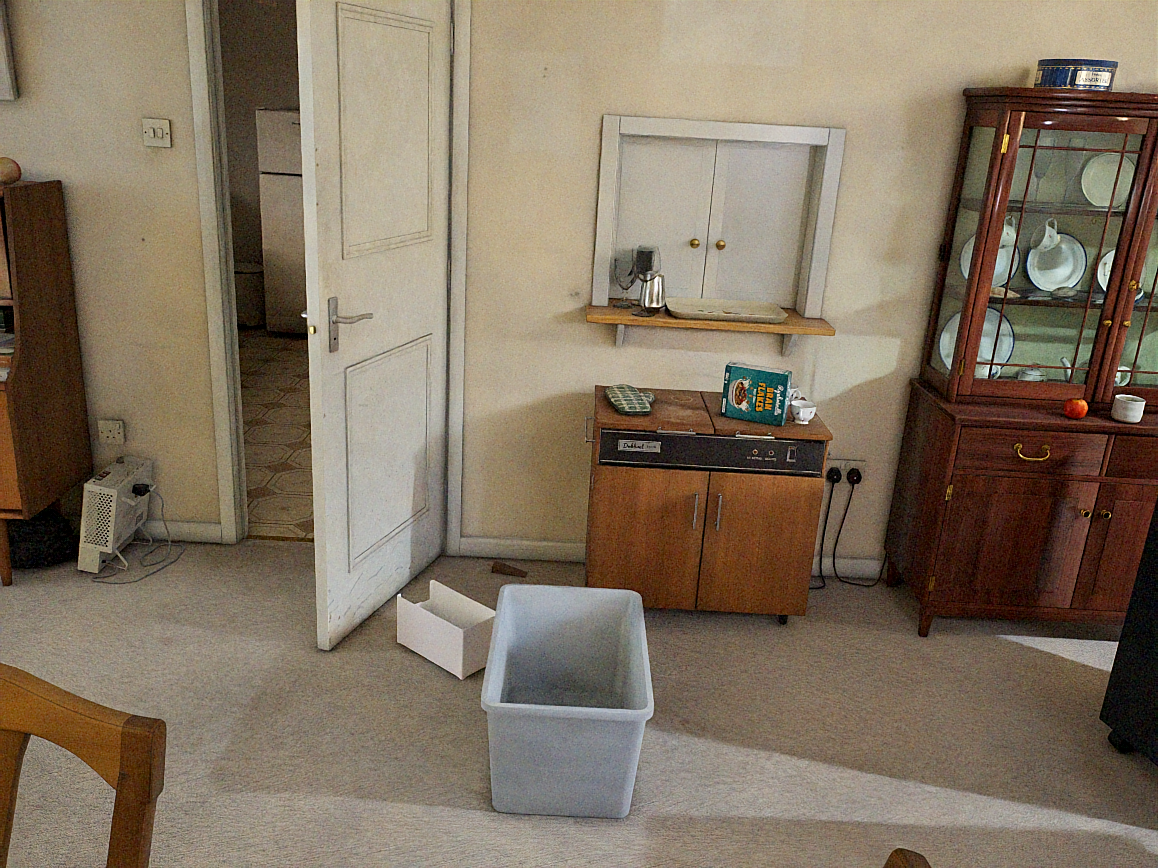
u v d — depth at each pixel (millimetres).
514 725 2255
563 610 2793
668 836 2313
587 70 3119
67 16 3084
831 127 3169
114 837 980
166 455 3547
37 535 3324
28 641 2953
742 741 2677
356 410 2902
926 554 3196
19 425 3054
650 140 3311
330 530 2871
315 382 2711
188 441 3529
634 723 2248
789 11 3061
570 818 2351
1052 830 2416
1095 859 2330
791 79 3124
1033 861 2310
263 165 6305
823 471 3056
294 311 6606
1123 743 2716
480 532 3635
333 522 2880
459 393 3449
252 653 2954
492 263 3317
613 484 3056
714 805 2425
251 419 5009
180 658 2908
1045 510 3101
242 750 2524
